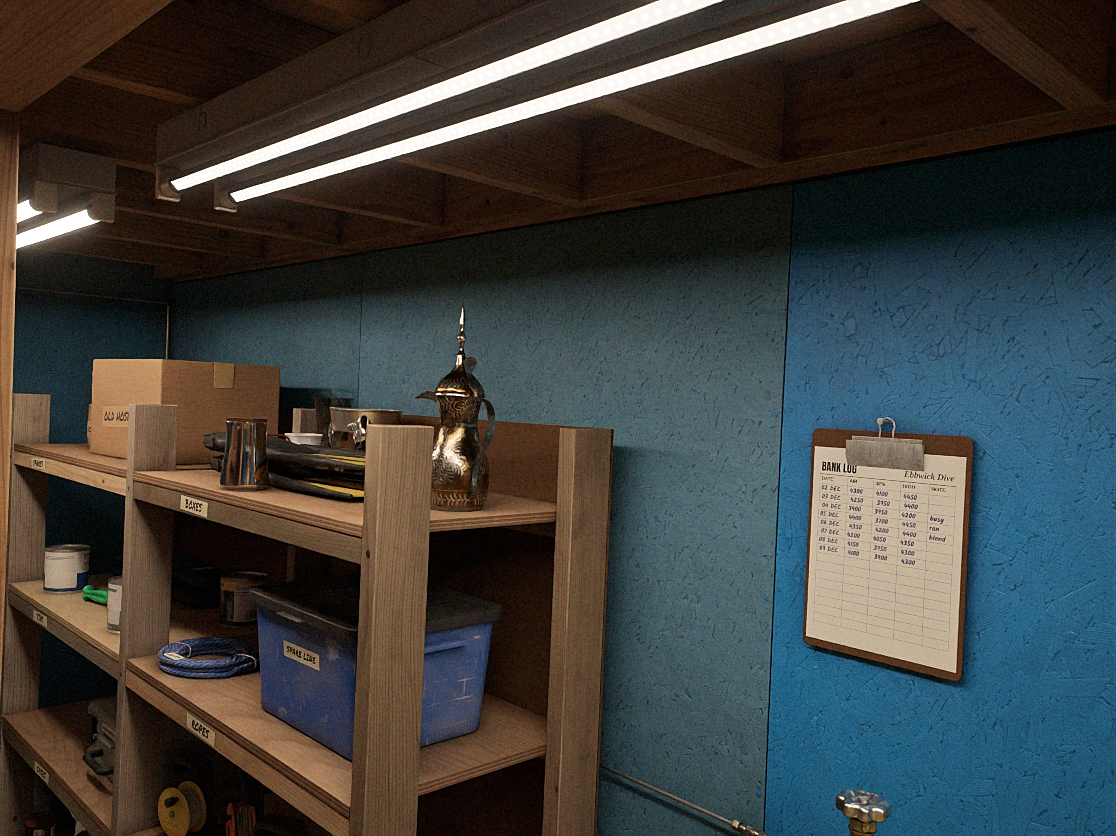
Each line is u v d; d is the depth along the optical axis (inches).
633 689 62.93
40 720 100.08
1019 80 42.38
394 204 71.17
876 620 49.64
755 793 55.71
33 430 101.94
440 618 57.75
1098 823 42.47
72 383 115.86
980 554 46.35
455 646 58.28
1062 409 43.76
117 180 72.21
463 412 57.32
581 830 60.38
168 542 76.74
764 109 49.91
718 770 57.70
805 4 24.18
